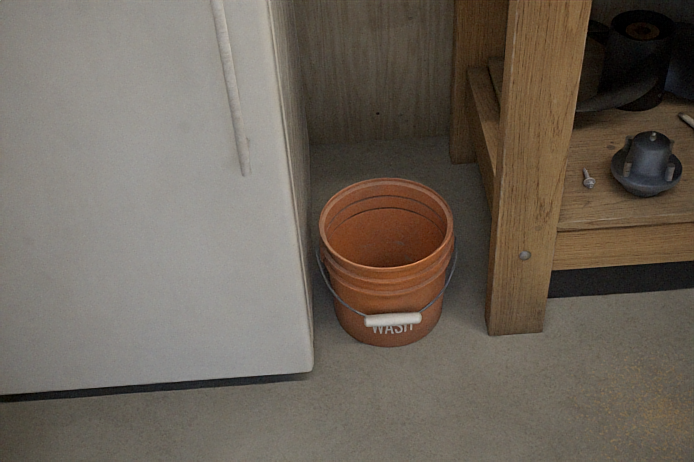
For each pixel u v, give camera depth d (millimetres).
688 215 1273
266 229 1141
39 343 1274
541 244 1300
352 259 1520
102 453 1319
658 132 1280
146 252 1160
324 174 1771
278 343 1299
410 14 1647
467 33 1565
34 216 1108
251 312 1250
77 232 1130
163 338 1279
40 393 1408
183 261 1174
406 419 1332
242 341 1292
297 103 1430
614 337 1425
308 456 1295
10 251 1147
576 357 1400
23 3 910
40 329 1253
